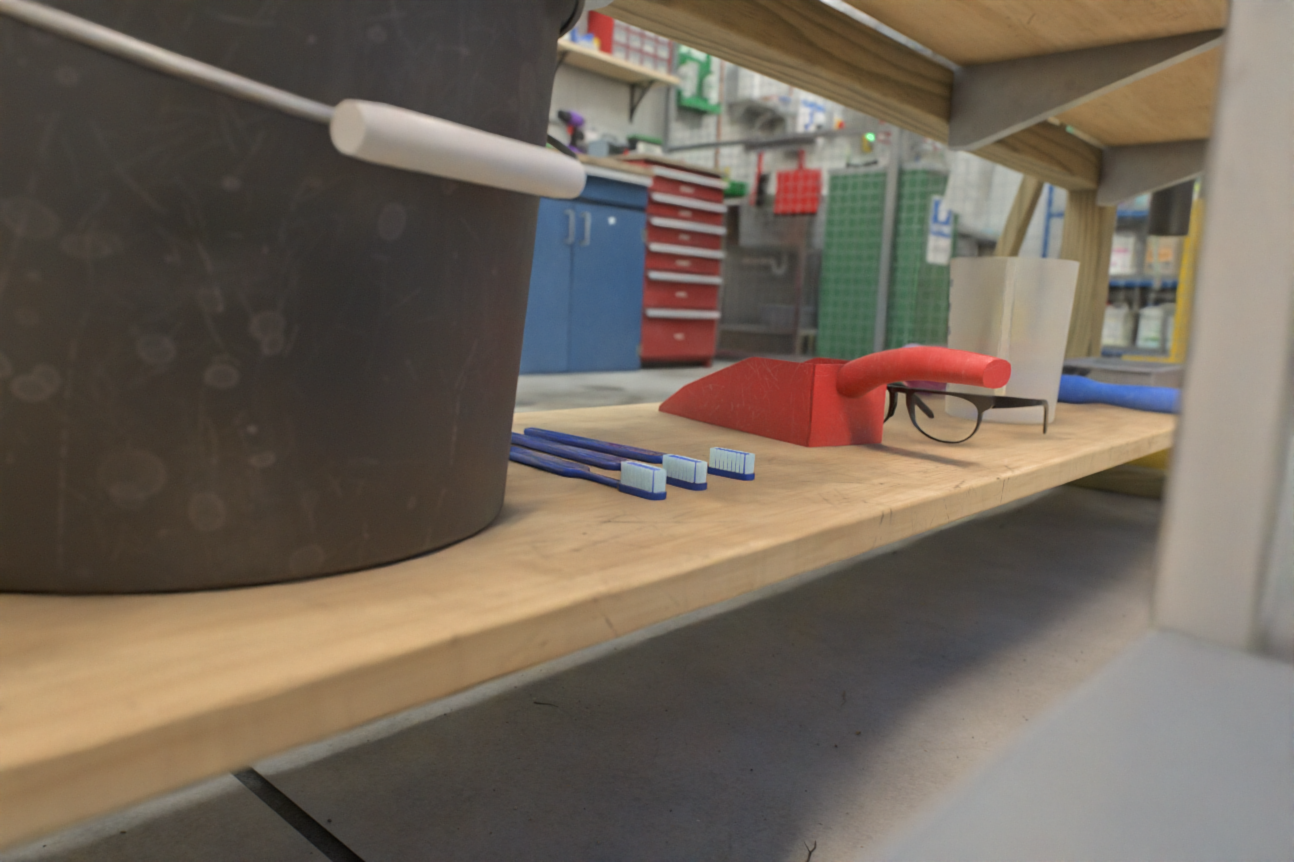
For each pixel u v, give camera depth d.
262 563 0.279
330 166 0.265
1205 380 0.170
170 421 0.259
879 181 3.818
